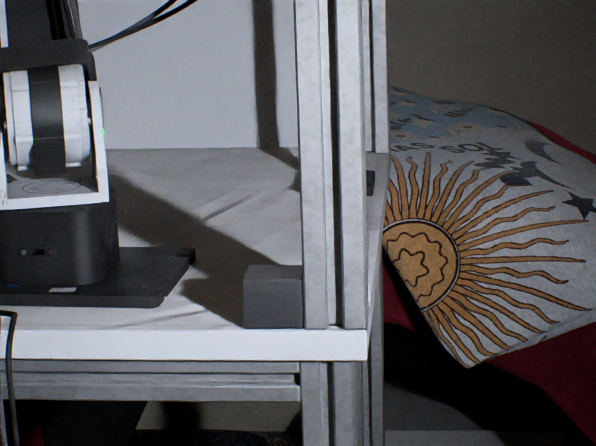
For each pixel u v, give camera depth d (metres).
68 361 0.978
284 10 1.487
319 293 0.937
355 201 0.918
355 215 0.920
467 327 1.750
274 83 1.510
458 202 1.757
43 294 1.010
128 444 2.474
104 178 1.029
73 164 1.051
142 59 1.515
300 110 0.905
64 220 1.017
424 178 1.776
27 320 0.983
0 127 1.019
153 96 1.525
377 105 1.466
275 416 2.740
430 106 2.143
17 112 1.007
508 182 1.790
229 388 0.972
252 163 1.454
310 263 0.932
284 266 0.969
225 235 1.185
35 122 1.010
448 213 1.754
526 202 1.770
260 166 1.439
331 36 0.899
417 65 2.524
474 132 1.996
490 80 2.518
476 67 2.514
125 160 1.488
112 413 2.321
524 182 1.800
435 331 1.752
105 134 1.542
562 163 1.943
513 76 2.511
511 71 2.509
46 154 1.019
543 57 2.496
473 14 2.489
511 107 2.527
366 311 0.944
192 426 2.765
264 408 2.738
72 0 1.057
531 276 1.748
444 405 2.465
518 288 1.752
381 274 1.512
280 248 1.142
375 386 1.546
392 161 1.800
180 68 1.514
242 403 2.740
